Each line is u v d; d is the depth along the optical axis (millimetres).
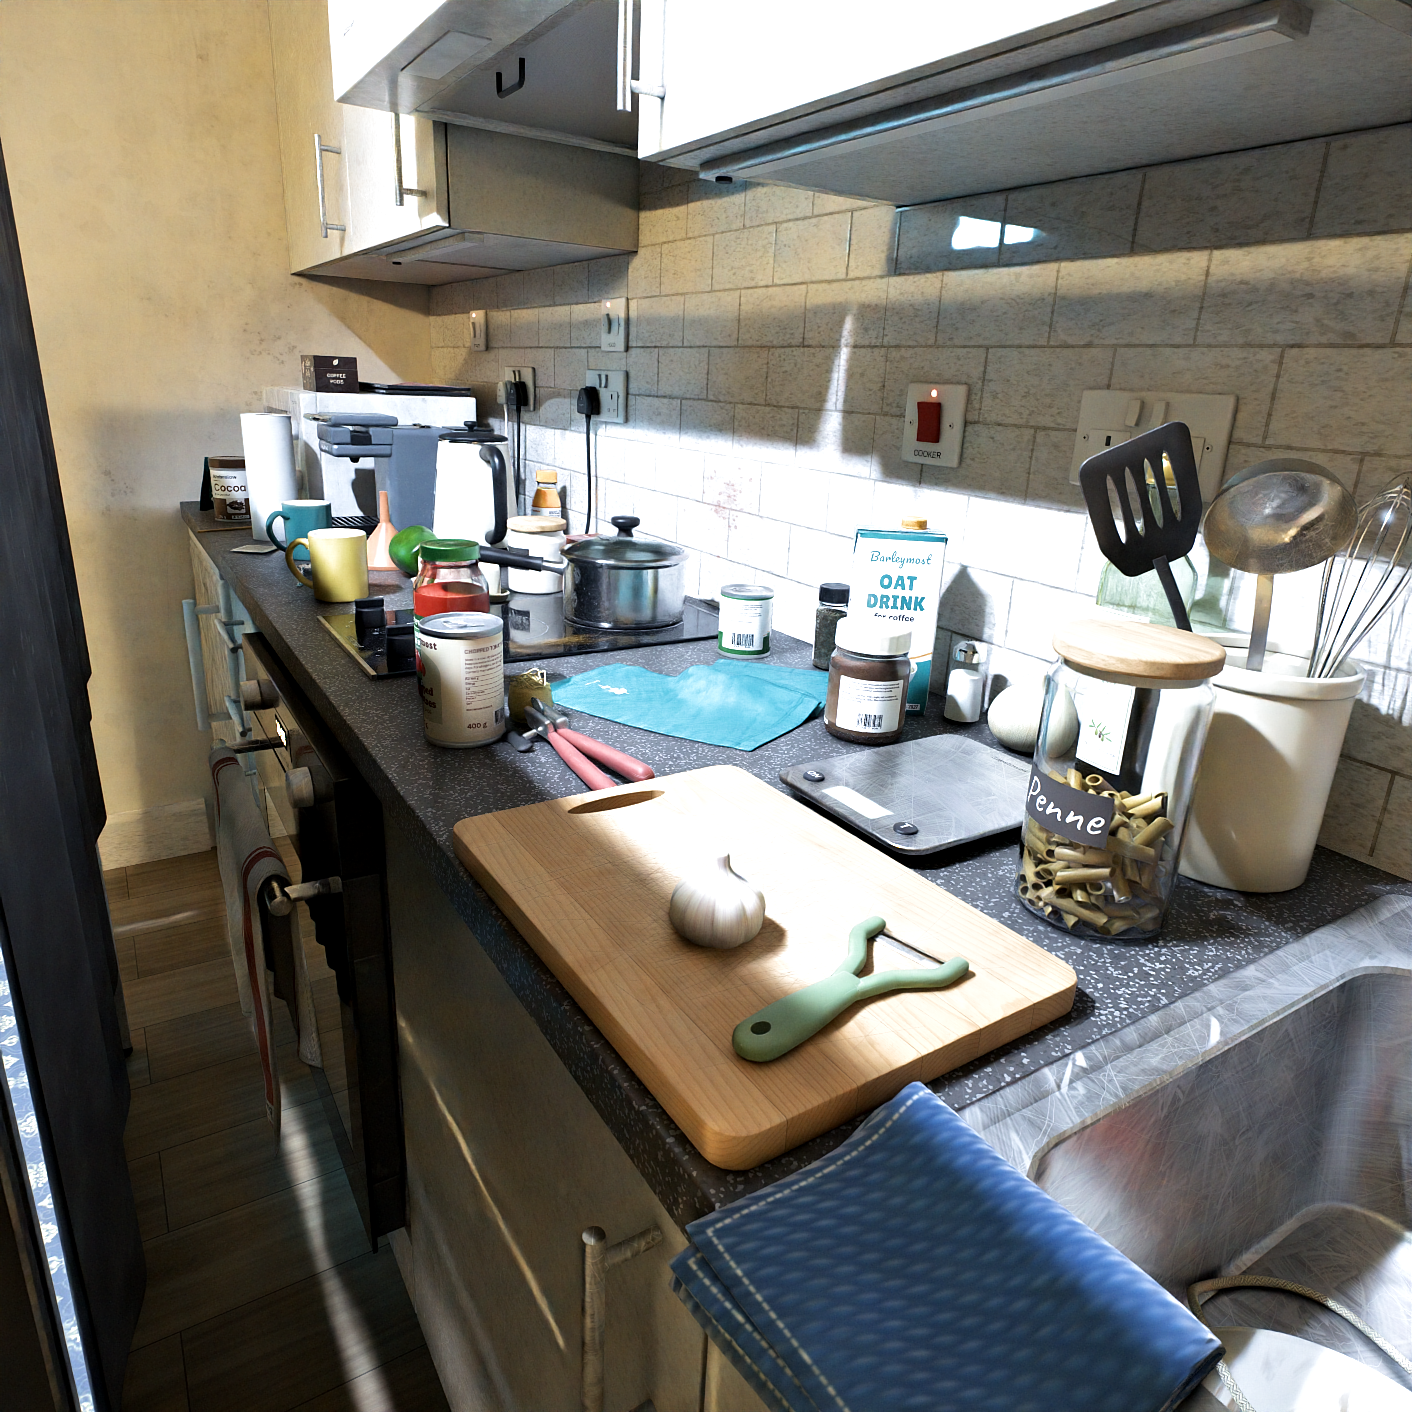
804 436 1247
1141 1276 361
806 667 1181
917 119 668
